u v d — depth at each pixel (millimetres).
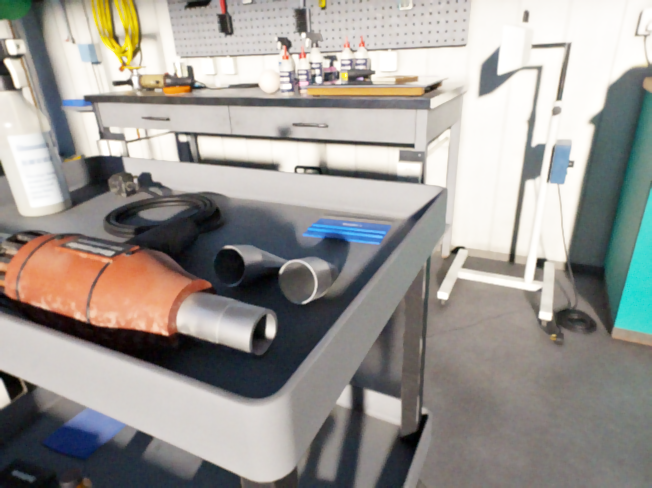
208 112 1990
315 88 1731
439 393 1476
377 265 471
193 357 341
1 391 1340
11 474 664
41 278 336
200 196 684
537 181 2128
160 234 456
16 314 412
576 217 2112
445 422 1364
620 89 1858
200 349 350
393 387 1510
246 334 283
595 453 1250
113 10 2891
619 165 1959
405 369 650
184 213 653
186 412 254
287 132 1844
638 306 1581
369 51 2253
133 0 2791
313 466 677
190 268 484
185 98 1988
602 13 1795
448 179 2235
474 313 1902
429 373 1567
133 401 277
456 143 2152
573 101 1945
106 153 2337
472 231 2363
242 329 285
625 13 1765
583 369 1560
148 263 325
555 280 2135
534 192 2153
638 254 1519
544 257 2248
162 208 679
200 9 2547
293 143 2657
